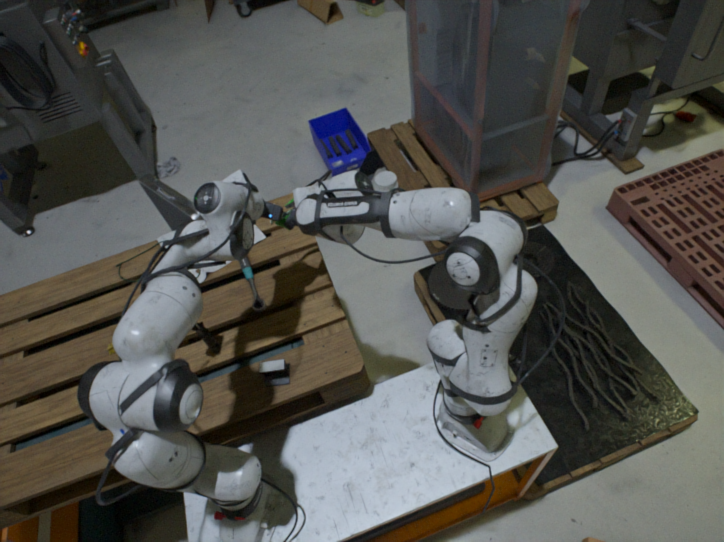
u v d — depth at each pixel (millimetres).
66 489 1294
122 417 745
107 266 1646
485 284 836
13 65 2450
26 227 3330
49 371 1403
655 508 1790
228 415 1238
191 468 868
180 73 4545
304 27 4780
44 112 2685
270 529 1222
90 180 3656
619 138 2872
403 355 2353
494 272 829
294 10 5078
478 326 939
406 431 1342
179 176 3518
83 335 1539
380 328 2468
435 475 1258
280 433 1390
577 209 2780
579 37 2888
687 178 2603
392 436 1339
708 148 2944
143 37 5227
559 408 1943
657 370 1979
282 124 3747
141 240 3142
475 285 839
